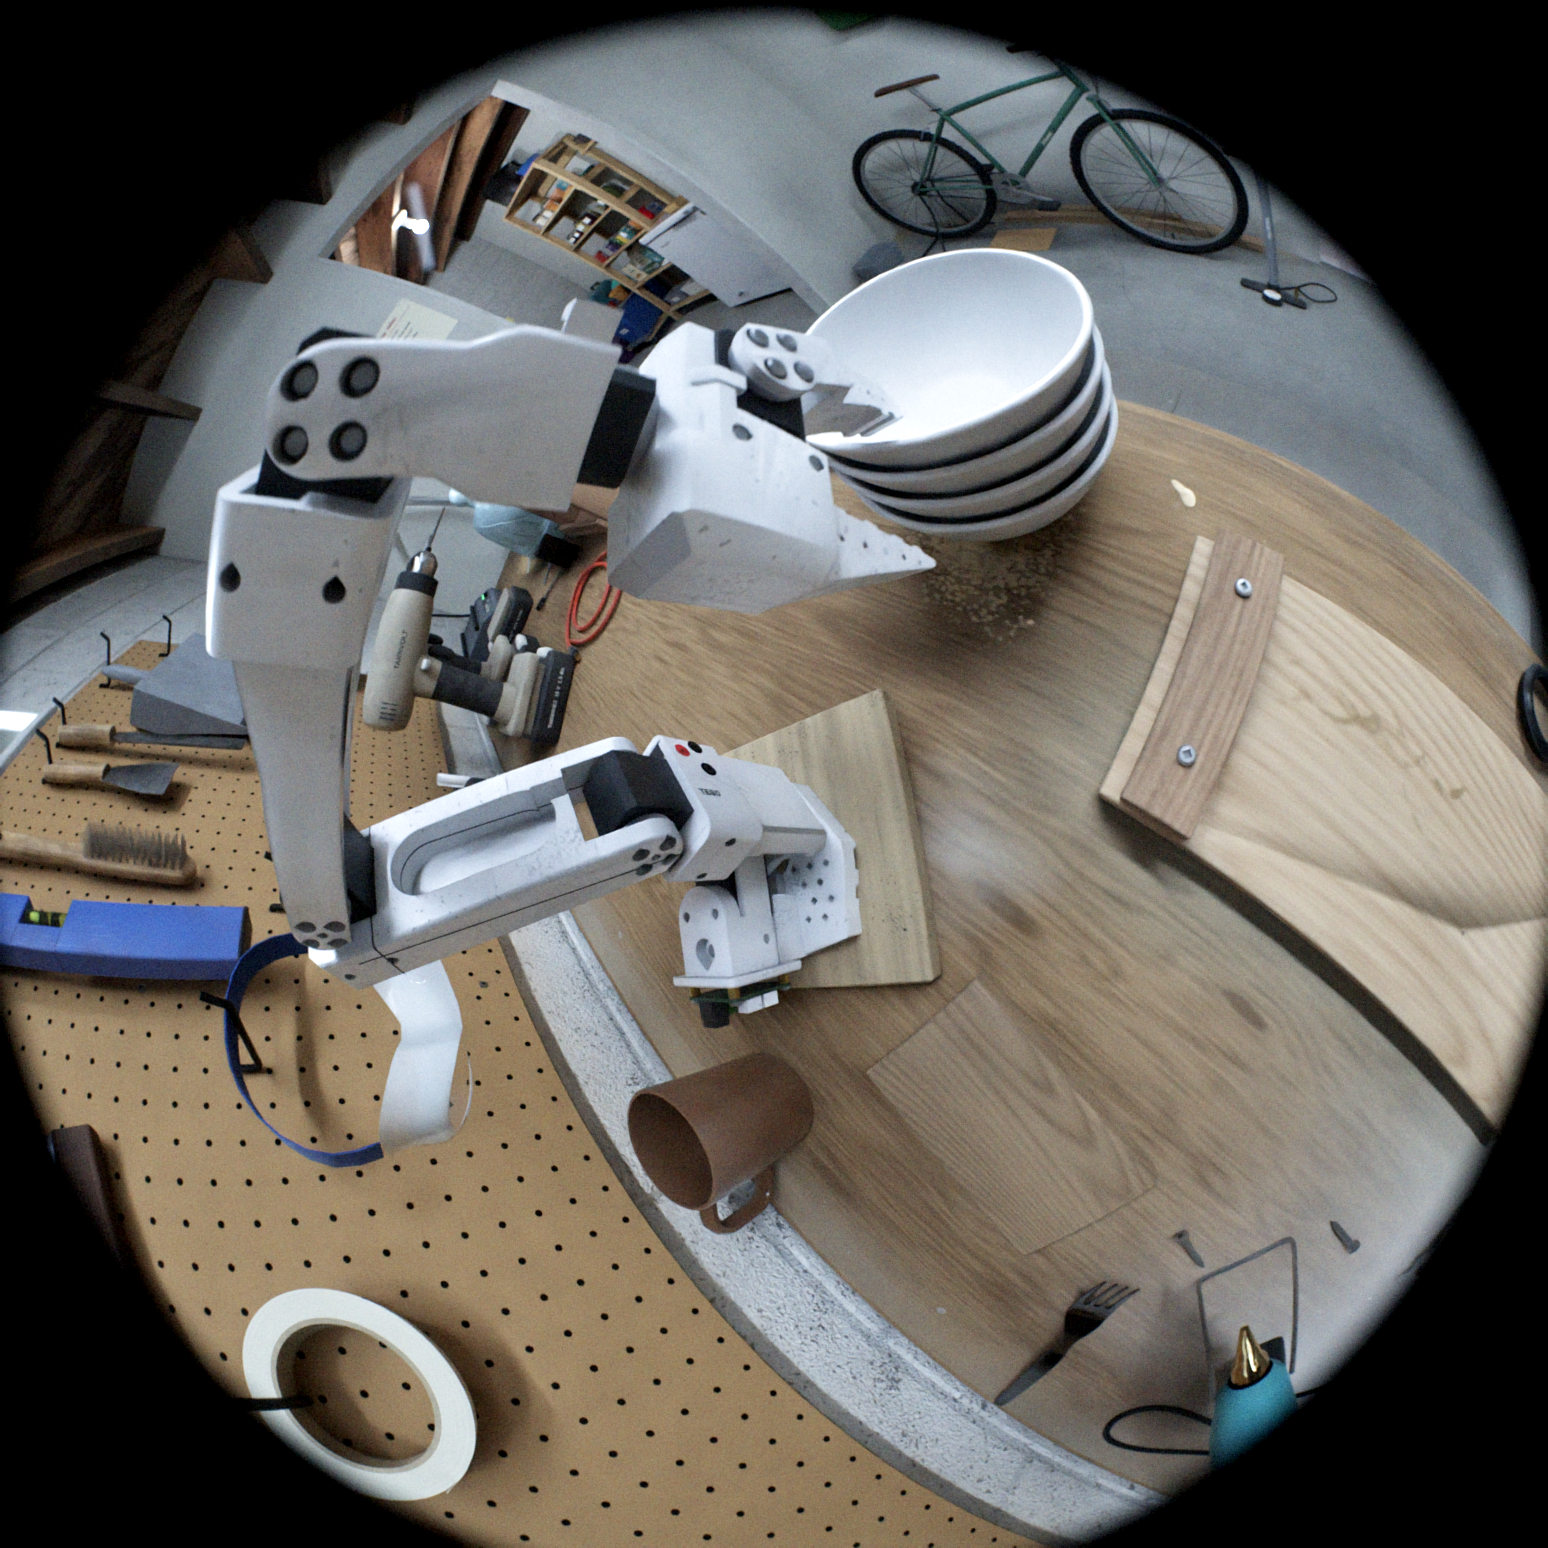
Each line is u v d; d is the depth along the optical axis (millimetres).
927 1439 112
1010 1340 151
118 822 142
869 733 254
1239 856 131
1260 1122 109
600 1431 83
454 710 783
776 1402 129
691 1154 261
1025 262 92
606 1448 74
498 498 58
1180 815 139
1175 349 610
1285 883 115
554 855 144
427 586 384
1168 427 149
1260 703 126
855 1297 232
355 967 114
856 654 283
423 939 125
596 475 74
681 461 69
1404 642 73
